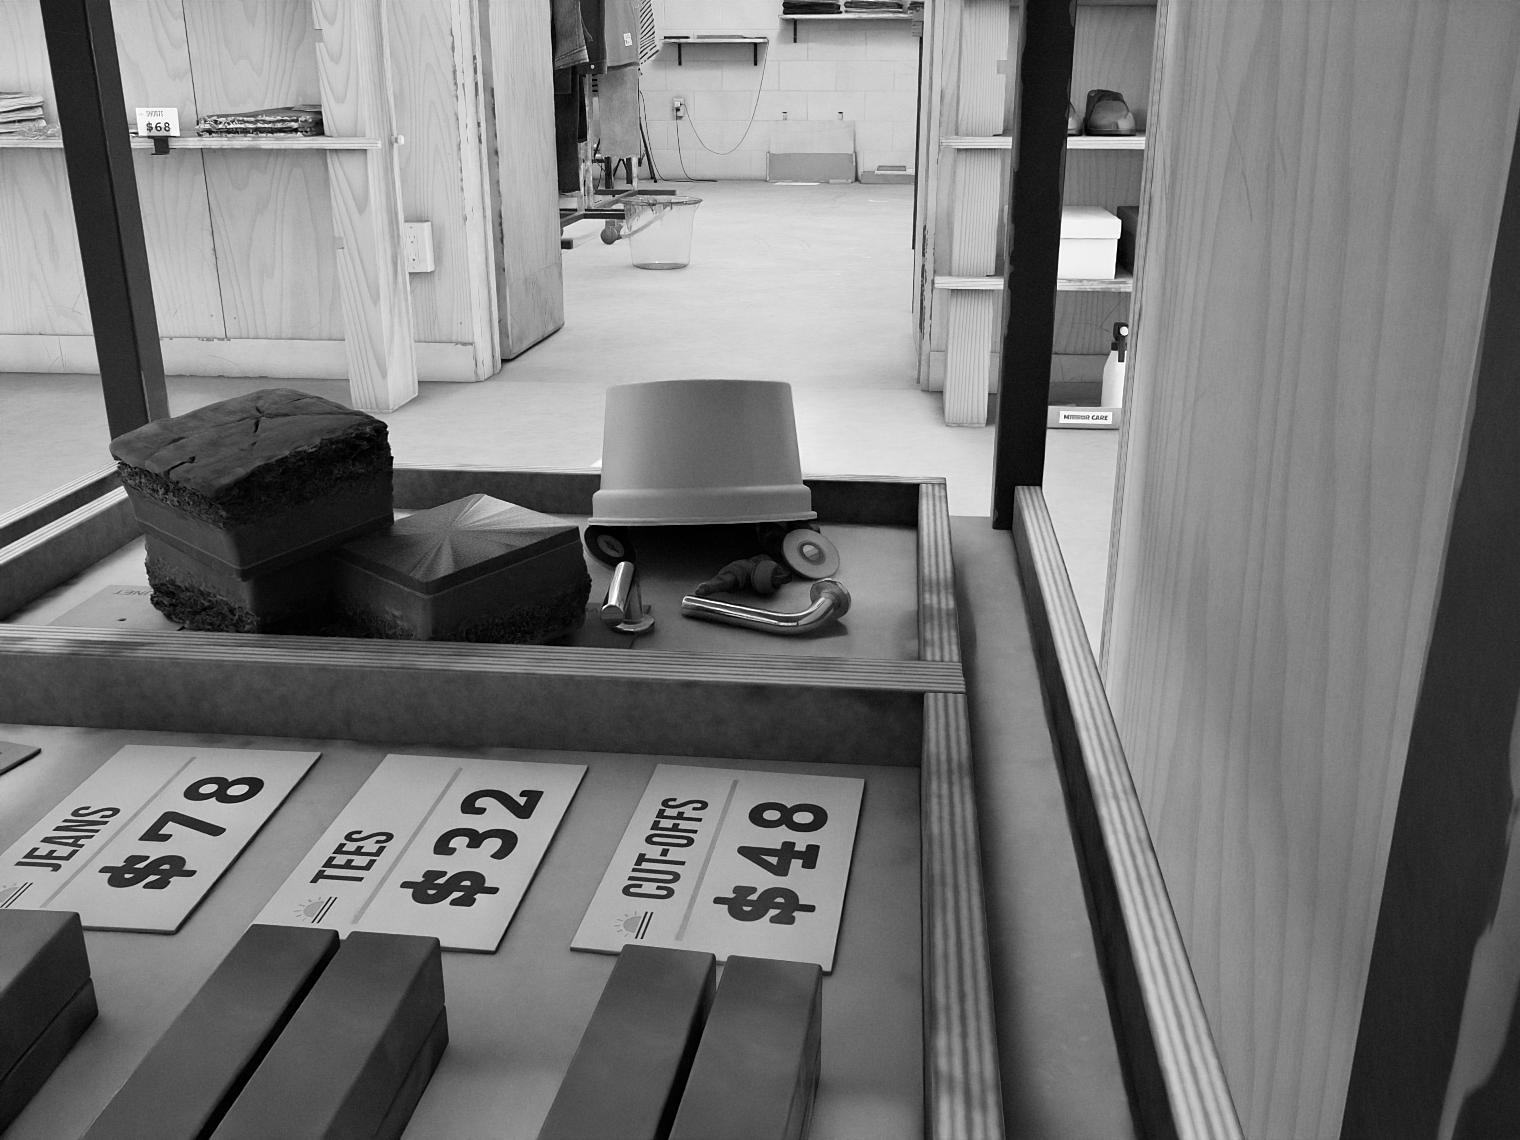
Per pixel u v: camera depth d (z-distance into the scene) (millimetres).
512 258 3643
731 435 536
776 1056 243
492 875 343
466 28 3212
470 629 451
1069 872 367
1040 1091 288
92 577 550
